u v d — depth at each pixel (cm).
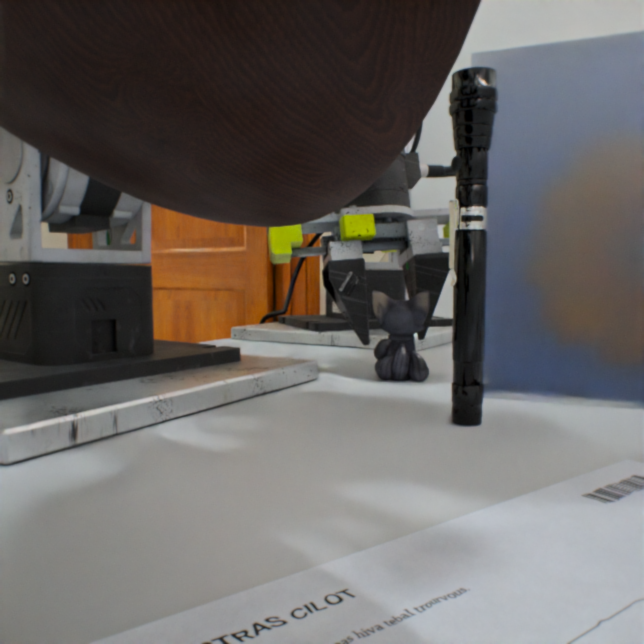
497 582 14.5
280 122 9.3
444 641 12.2
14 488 21.0
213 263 264.7
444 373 45.6
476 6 8.2
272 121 9.3
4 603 13.7
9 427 23.7
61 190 33.5
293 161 10.2
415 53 8.6
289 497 20.2
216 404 33.5
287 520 18.3
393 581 14.5
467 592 14.0
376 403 34.9
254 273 252.1
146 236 38.7
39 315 33.5
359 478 22.1
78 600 13.8
